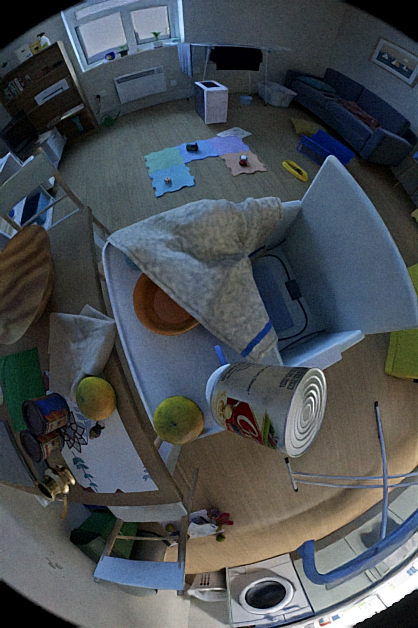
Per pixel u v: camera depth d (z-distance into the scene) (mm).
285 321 529
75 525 522
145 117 1439
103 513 706
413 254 1200
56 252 370
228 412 164
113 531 406
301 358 365
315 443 980
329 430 992
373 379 1039
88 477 291
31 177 413
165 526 820
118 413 321
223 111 1232
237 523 875
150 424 1001
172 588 152
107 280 333
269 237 513
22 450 288
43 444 238
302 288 544
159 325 316
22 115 520
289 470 935
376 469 914
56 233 379
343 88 919
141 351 328
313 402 151
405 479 840
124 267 351
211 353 329
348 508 854
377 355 1063
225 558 781
